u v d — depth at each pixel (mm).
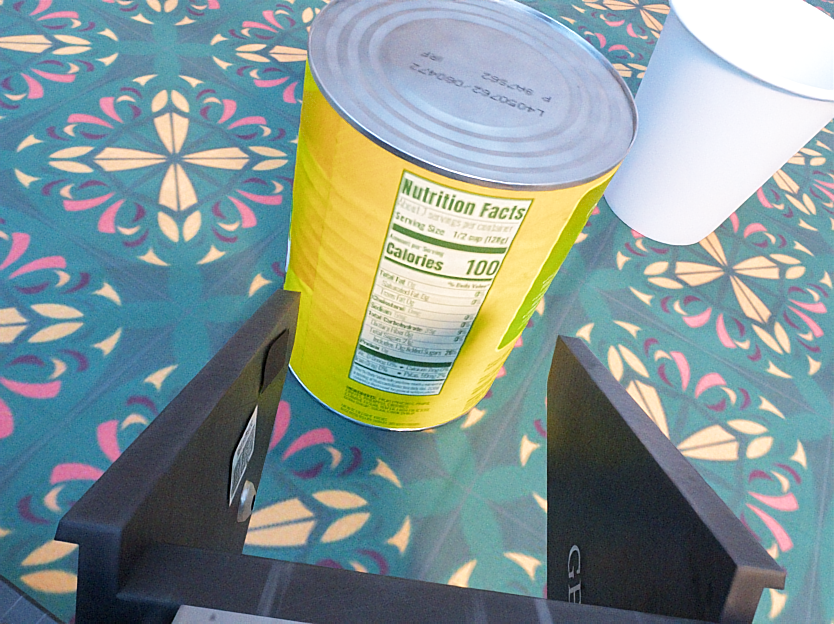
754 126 230
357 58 142
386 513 186
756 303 276
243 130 272
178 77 284
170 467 57
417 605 53
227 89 286
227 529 89
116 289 212
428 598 54
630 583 77
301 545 175
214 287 220
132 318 206
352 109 130
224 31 313
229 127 271
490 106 141
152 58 288
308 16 337
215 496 78
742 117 229
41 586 156
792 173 347
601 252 274
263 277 228
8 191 226
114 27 296
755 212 317
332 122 133
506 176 127
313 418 199
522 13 170
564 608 56
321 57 138
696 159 248
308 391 202
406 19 156
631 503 81
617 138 144
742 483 218
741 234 303
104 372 193
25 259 211
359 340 171
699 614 62
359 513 184
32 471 172
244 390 85
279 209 249
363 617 51
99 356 196
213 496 77
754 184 258
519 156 132
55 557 161
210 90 283
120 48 288
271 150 268
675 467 75
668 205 269
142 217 232
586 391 105
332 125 133
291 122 282
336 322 170
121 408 188
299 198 161
